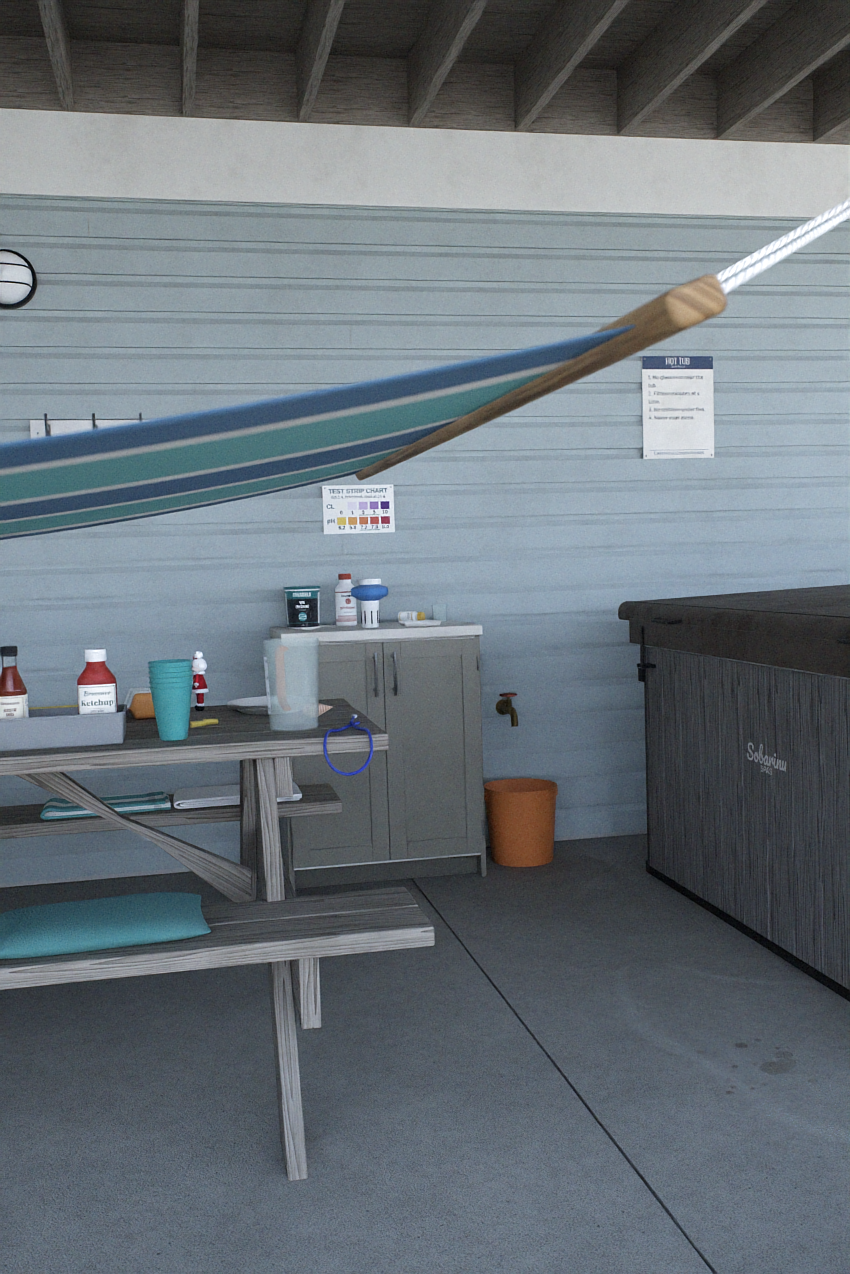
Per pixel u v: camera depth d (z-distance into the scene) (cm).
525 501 459.6
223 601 439.0
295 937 219.0
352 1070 265.6
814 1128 233.0
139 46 416.5
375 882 419.9
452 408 90.5
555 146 450.7
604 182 455.5
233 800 341.2
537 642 464.1
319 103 430.3
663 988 309.4
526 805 431.0
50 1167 227.5
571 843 467.6
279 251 435.3
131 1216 209.3
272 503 439.8
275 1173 222.1
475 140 444.3
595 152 454.0
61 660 427.8
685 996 303.4
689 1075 257.9
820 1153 223.5
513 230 451.9
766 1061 263.8
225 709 313.1
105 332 423.9
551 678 468.0
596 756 472.2
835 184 474.9
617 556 468.8
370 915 231.1
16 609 424.2
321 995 312.1
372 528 447.6
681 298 62.6
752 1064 262.5
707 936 350.0
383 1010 300.3
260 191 429.5
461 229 447.8
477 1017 293.8
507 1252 194.8
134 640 433.2
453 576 455.6
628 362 464.6
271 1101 251.7
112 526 430.1
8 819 332.6
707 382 471.2
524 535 460.3
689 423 470.8
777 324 477.7
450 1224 203.4
